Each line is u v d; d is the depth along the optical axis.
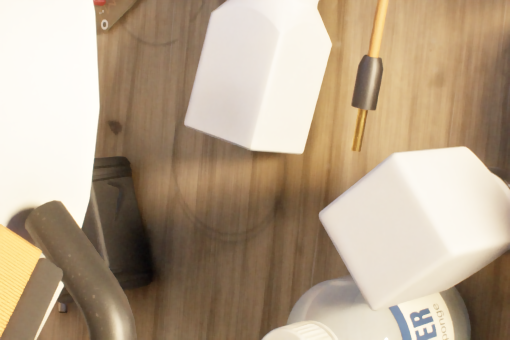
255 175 0.571
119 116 0.631
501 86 0.480
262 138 0.509
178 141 0.603
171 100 0.605
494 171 0.471
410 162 0.408
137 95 0.621
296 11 0.507
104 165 0.601
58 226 0.187
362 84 0.416
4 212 0.194
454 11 0.492
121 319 0.180
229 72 0.514
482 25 0.484
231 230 0.583
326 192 0.543
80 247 0.185
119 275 0.595
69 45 0.197
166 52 0.605
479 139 0.488
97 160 0.602
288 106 0.518
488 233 0.417
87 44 0.200
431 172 0.415
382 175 0.409
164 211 0.614
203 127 0.522
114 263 0.594
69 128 0.198
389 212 0.408
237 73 0.511
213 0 0.581
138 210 0.618
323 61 0.530
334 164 0.539
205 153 0.591
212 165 0.589
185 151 0.601
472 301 0.495
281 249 0.563
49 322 0.682
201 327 0.601
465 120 0.492
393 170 0.405
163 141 0.611
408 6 0.507
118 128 0.633
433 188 0.408
